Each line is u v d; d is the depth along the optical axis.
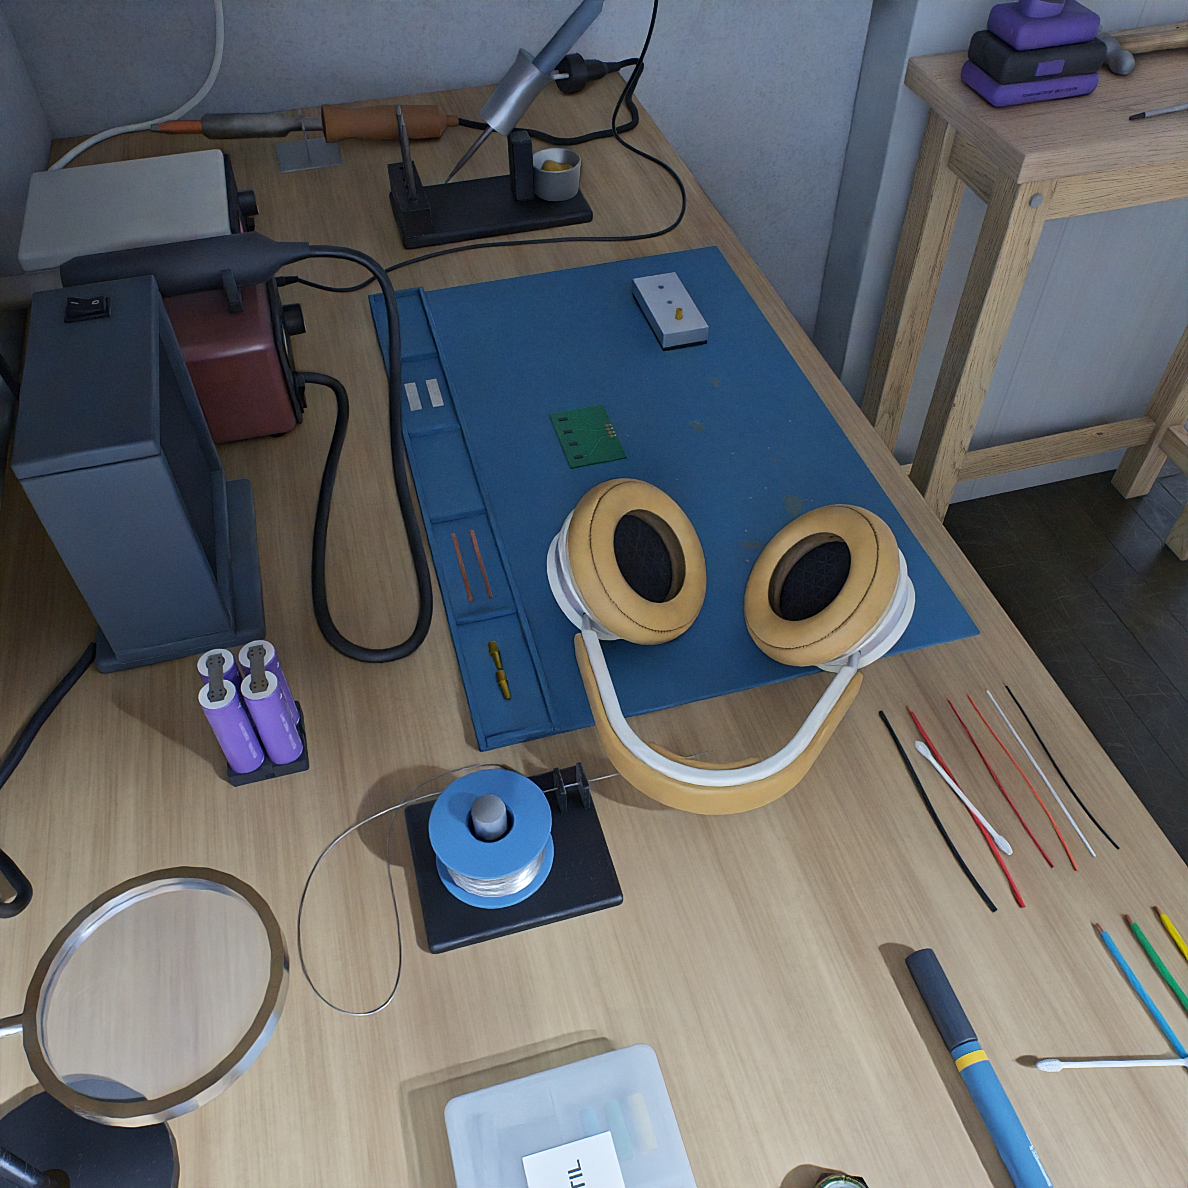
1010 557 1.706
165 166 0.821
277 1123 0.445
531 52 1.161
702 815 0.541
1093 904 0.507
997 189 1.108
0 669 0.608
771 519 0.681
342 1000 0.479
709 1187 0.428
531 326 0.827
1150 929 0.499
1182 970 0.485
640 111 1.086
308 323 0.838
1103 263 1.483
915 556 0.658
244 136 0.992
